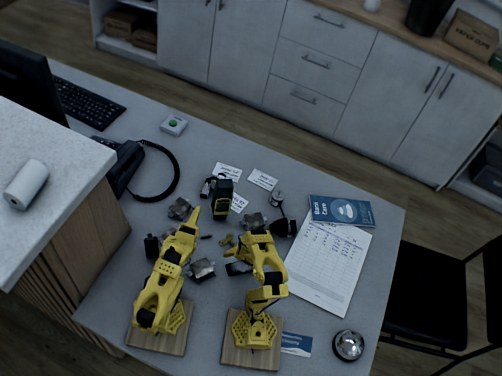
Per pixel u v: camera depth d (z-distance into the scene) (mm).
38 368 1343
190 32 2238
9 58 742
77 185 648
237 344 842
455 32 1725
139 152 1145
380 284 1042
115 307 874
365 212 1182
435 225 2192
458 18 1675
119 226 921
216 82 2449
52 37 2703
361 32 1829
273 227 1057
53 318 1382
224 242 1037
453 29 1720
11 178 629
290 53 2086
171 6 2148
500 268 1263
